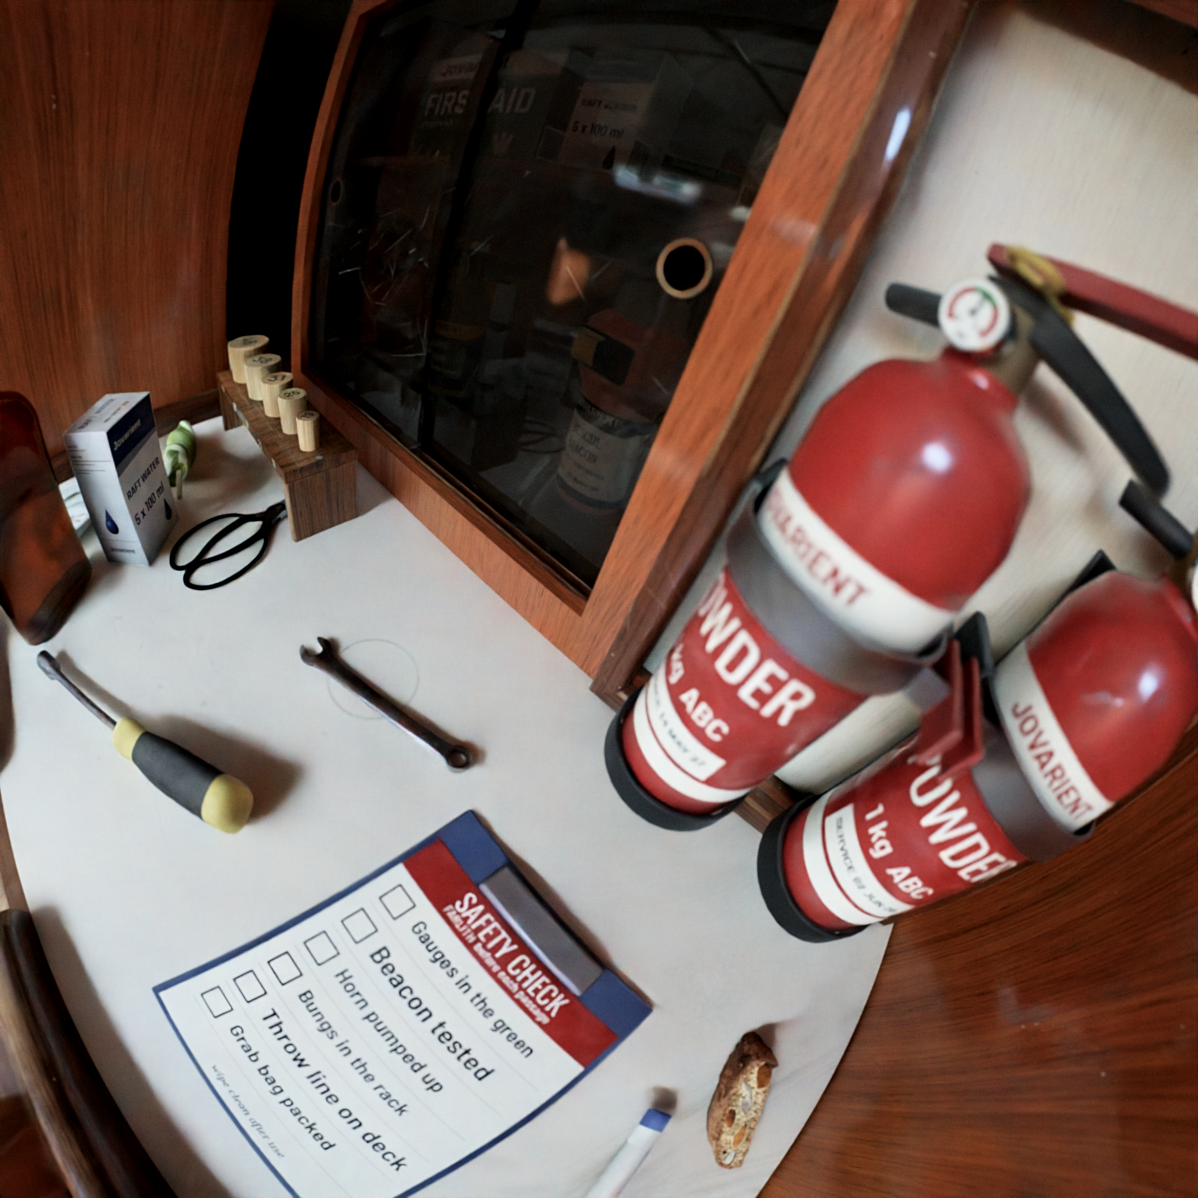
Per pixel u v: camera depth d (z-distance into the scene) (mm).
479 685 297
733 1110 124
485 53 230
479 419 484
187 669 224
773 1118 129
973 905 182
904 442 102
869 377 115
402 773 239
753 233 144
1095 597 97
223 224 277
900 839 151
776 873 214
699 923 222
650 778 226
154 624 231
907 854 147
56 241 123
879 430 107
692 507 205
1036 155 64
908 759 167
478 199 473
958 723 110
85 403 256
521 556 331
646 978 193
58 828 112
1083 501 121
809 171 118
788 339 147
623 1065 153
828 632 127
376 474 408
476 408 487
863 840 170
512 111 262
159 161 161
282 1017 118
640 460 524
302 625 281
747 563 149
